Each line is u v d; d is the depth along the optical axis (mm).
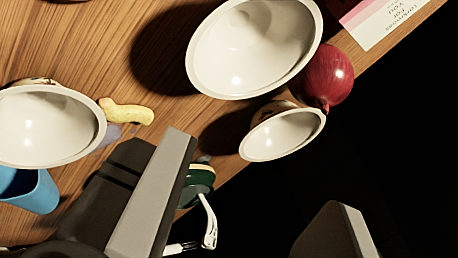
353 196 2014
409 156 2359
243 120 474
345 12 289
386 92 2077
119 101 347
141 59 309
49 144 308
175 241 3280
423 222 2201
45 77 279
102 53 284
